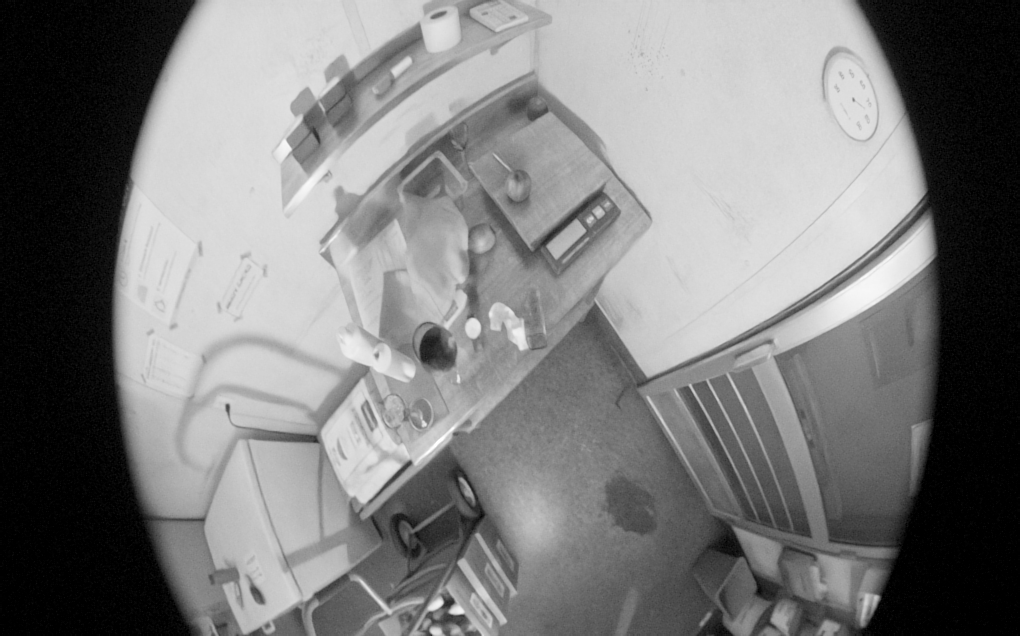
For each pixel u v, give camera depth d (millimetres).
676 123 512
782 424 533
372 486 1087
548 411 1495
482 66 681
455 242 599
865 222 153
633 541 1294
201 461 437
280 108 322
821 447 383
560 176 708
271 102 292
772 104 265
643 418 1472
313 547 738
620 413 1484
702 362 844
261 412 766
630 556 1270
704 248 643
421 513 1348
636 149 680
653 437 1443
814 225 288
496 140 839
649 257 897
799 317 384
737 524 1014
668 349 1069
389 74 413
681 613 1120
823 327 318
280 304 637
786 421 513
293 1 182
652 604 1167
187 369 311
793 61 171
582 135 845
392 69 414
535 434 1465
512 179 634
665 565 1235
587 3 475
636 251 948
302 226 572
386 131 617
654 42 418
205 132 161
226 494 521
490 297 705
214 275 347
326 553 793
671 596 1169
